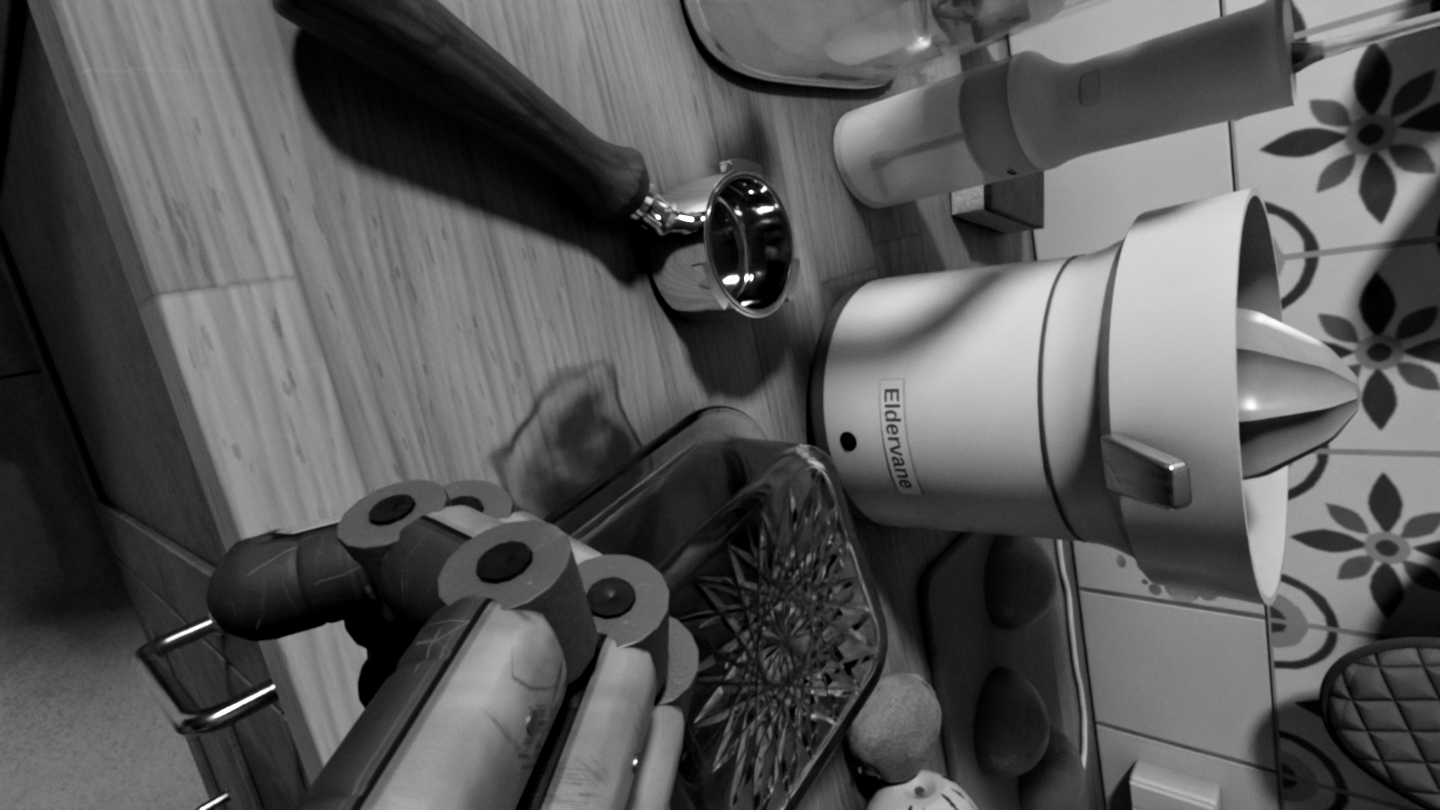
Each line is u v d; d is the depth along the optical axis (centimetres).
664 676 9.6
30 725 74.7
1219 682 62.1
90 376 50.3
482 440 23.6
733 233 31.9
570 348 26.3
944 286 34.0
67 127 31.8
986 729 48.5
